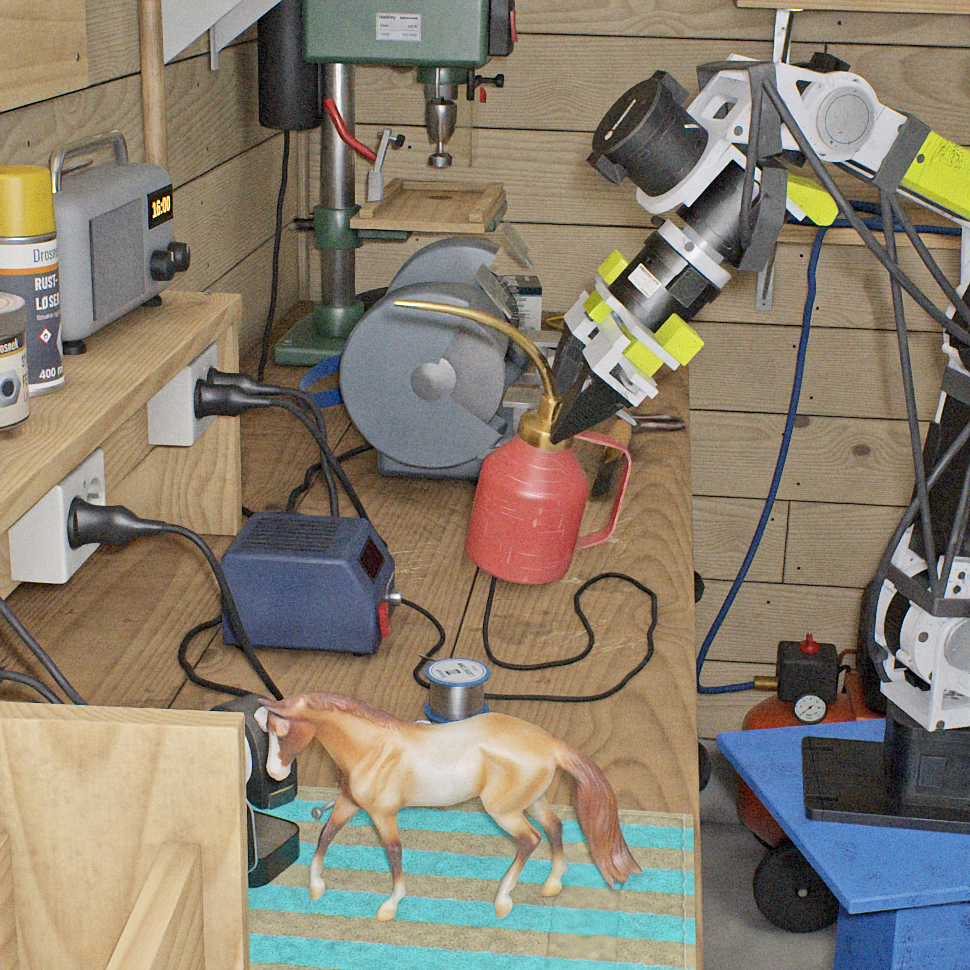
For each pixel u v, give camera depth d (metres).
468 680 1.341
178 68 2.041
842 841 1.307
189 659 1.450
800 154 1.184
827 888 2.684
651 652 1.477
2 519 1.087
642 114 1.114
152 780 0.893
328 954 1.038
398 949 1.045
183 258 1.595
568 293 2.785
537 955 1.042
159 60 1.712
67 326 1.418
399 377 1.795
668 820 1.203
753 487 2.849
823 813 1.332
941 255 2.705
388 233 2.387
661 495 1.890
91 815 0.901
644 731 1.342
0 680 0.998
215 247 2.257
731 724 2.981
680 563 1.693
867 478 2.825
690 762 1.294
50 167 1.418
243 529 1.499
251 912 1.079
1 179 1.265
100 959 0.927
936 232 2.452
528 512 1.207
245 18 2.160
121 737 0.886
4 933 0.902
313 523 1.514
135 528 1.238
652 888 1.118
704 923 2.737
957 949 1.372
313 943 1.049
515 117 2.709
